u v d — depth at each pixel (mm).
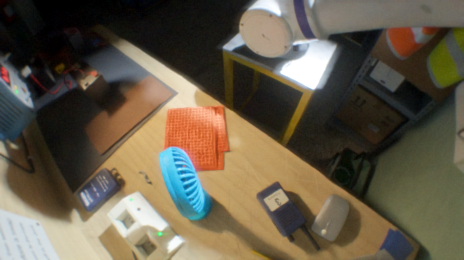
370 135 1336
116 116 549
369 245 396
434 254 354
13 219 212
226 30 2113
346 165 1373
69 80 631
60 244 290
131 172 479
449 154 530
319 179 477
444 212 414
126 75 632
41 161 476
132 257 383
